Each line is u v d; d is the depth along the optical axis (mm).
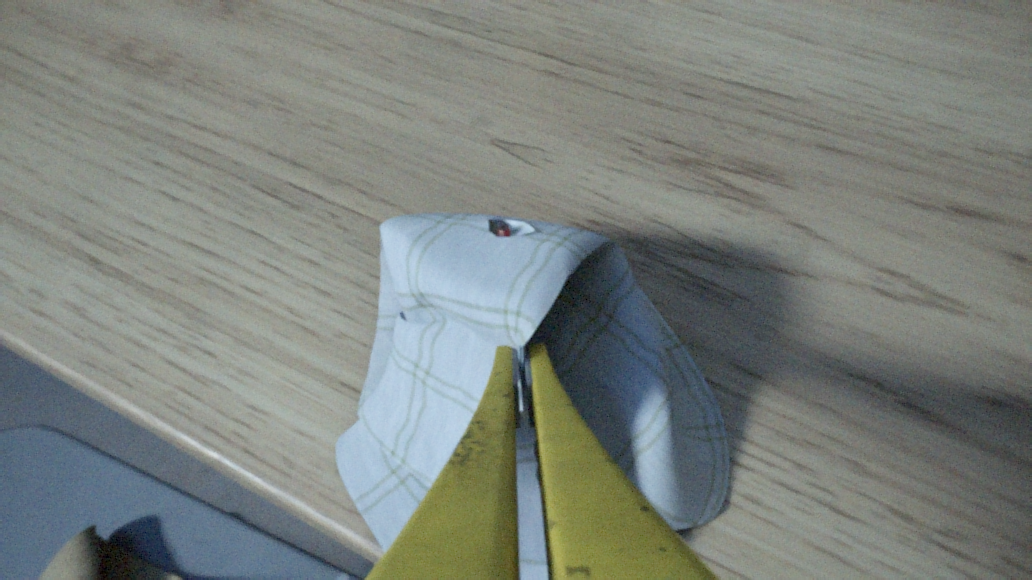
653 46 299
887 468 196
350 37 310
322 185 263
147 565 460
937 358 214
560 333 193
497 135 274
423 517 82
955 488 193
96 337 230
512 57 299
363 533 192
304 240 249
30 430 522
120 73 303
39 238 254
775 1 313
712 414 205
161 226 255
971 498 191
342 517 195
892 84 281
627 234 245
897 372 212
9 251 251
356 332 227
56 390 1049
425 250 171
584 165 263
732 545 187
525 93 286
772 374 213
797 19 305
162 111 288
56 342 229
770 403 208
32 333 232
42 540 477
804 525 189
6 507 491
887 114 272
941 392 208
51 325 233
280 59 304
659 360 185
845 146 263
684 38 301
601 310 189
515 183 260
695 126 272
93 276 244
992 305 224
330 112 284
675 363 215
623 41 302
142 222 256
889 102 275
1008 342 216
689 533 189
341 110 285
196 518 481
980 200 247
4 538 479
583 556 72
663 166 261
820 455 199
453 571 71
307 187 262
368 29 313
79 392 1046
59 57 310
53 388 1051
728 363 216
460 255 169
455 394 176
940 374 211
